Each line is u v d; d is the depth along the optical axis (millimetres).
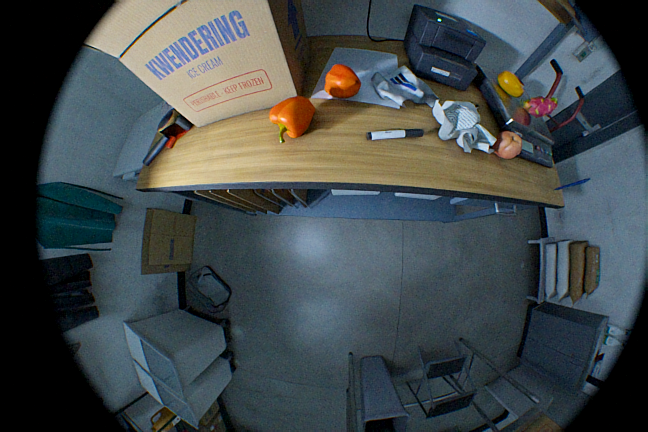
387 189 298
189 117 266
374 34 406
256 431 667
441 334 987
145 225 688
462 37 205
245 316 1020
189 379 390
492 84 282
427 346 969
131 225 566
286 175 281
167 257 854
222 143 300
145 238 681
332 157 288
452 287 1071
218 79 200
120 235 469
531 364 583
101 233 319
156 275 745
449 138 280
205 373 566
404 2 257
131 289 488
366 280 1097
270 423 730
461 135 260
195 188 306
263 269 1106
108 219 366
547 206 297
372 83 333
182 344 498
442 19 199
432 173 283
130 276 505
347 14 328
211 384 526
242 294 1059
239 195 545
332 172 281
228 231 1162
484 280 1071
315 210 1036
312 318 1035
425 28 217
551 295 731
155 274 737
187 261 1045
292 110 228
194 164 291
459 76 292
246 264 1111
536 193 279
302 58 289
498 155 284
